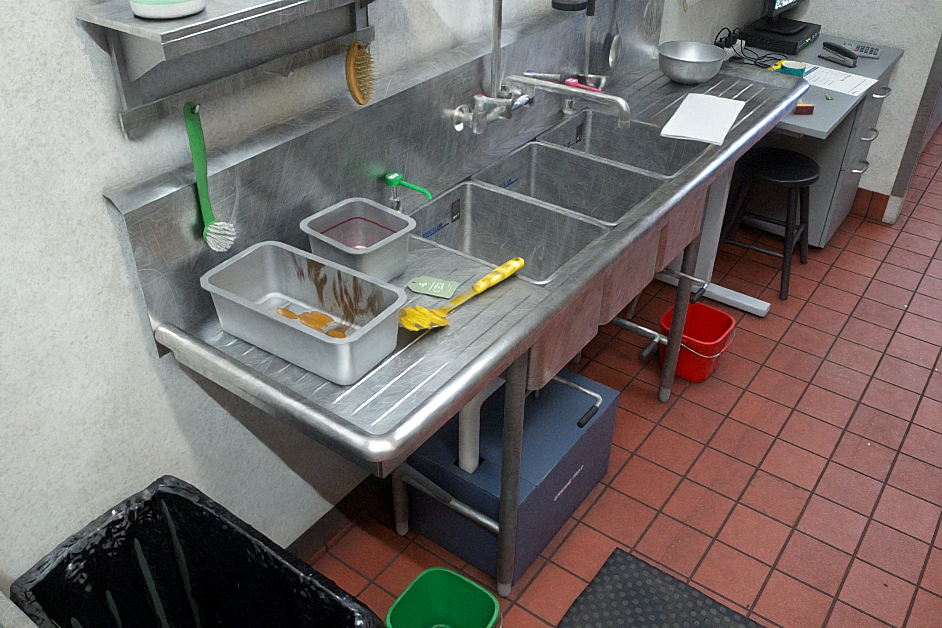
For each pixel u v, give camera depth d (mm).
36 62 1100
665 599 2010
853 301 3092
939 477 2356
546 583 2056
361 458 1159
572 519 2225
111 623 1414
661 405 2605
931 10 3126
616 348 2844
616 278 1822
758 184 3388
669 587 2039
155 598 1546
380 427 1221
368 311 1386
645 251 1915
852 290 3154
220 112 1379
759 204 3426
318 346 1262
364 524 2205
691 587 2039
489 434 2067
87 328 1313
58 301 1253
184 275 1377
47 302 1238
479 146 1977
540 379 1675
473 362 1295
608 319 1873
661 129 2152
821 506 2266
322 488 2022
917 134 3357
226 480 1718
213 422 1626
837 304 3075
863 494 2303
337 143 1570
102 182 1245
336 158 1582
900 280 3215
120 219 1293
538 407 2151
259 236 1488
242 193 1419
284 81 1470
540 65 2076
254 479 1793
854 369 2759
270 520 1893
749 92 2379
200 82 1326
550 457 2003
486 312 1464
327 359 1268
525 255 1879
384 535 2175
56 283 1240
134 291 1363
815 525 2211
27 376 1253
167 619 1584
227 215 1408
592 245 1654
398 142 1720
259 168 1431
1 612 986
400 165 1752
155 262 1319
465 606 1885
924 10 3140
